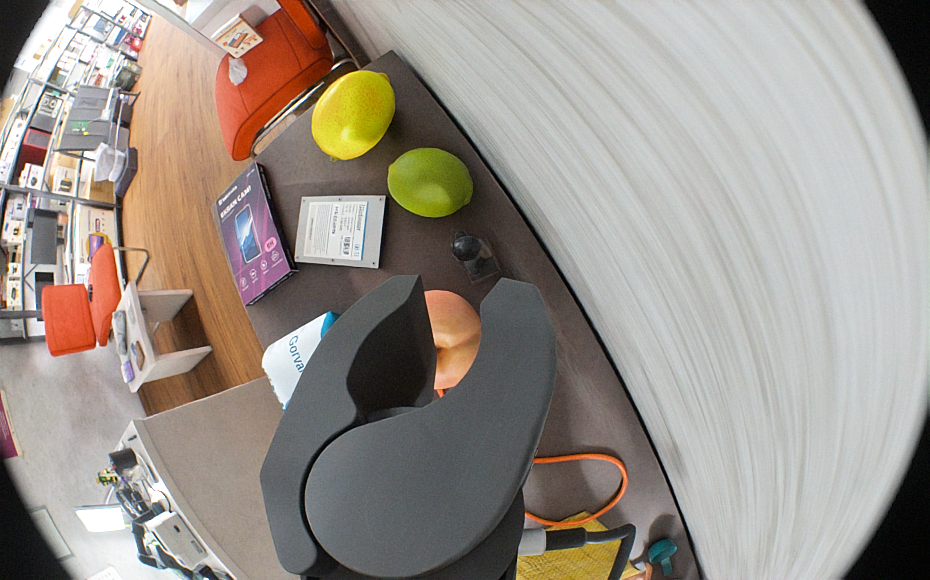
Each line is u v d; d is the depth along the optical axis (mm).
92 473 591
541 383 82
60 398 606
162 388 1387
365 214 293
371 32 403
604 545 255
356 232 294
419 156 233
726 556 103
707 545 158
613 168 87
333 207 298
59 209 876
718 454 98
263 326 322
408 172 232
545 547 77
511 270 281
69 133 786
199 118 1355
